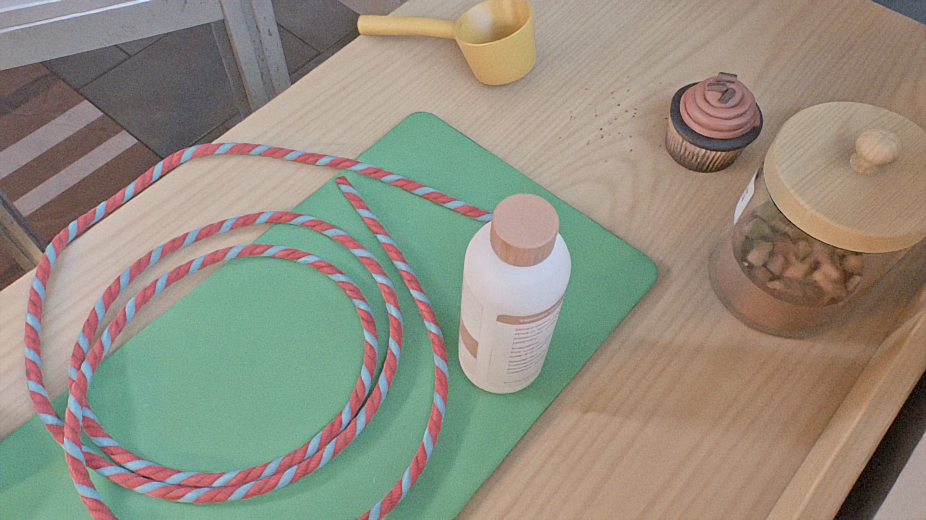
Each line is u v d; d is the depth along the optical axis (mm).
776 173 423
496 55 578
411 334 497
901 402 424
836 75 632
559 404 480
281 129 589
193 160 571
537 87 618
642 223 553
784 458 468
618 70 630
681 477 460
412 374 483
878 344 509
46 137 1689
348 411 461
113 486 444
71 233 533
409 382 480
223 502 440
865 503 431
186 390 474
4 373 482
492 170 568
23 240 1250
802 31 658
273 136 585
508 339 403
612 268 527
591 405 481
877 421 418
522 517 445
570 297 514
